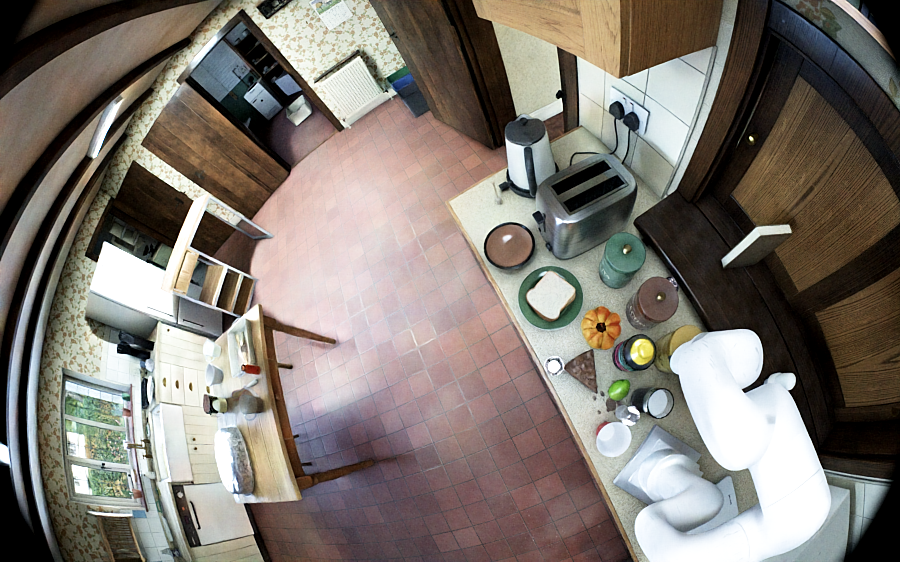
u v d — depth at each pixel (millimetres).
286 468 956
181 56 1427
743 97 254
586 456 545
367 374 1838
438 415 1573
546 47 1548
